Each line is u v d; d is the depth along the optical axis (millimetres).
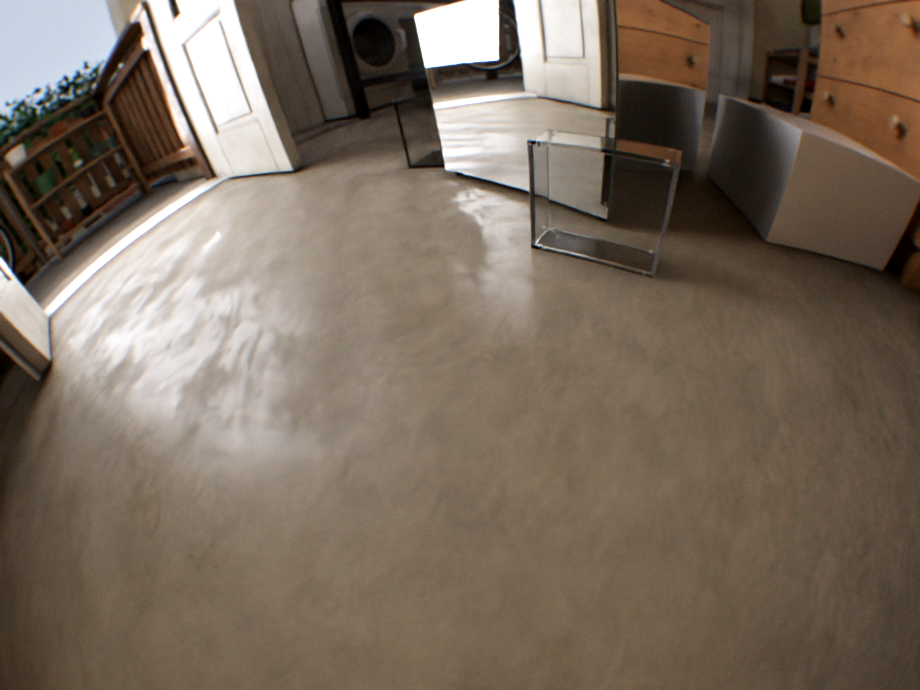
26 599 126
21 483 251
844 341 254
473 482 238
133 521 226
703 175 568
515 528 211
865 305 280
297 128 1474
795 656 91
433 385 300
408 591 188
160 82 854
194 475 261
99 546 202
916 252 246
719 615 138
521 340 322
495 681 139
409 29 1969
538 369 297
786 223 351
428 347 331
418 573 197
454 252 434
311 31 1115
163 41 613
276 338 371
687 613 146
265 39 1021
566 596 174
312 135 1355
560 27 263
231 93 697
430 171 666
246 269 499
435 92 486
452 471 246
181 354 382
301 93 1372
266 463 265
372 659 155
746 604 136
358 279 423
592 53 268
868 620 76
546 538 203
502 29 312
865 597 92
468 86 431
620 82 279
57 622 123
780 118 281
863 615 82
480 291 376
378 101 1627
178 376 354
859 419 194
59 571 171
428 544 210
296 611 179
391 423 280
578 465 235
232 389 328
